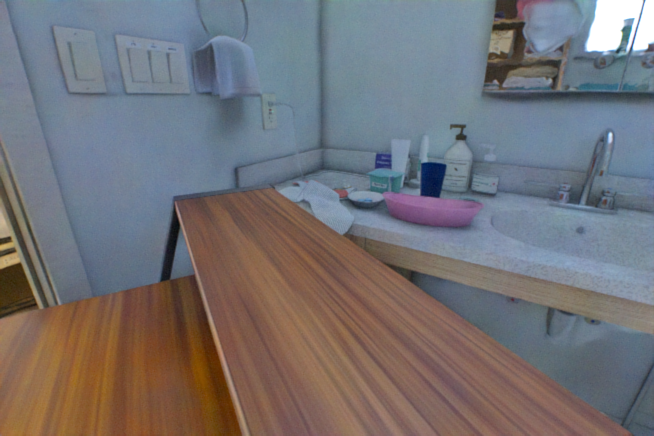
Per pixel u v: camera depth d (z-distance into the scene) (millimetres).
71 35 573
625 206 887
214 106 878
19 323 470
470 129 1056
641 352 988
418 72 1086
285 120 1146
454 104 1058
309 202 896
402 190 1065
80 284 659
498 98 986
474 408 179
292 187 1025
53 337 443
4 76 502
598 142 814
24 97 528
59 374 383
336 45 1208
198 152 863
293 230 425
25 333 450
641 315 555
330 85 1273
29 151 548
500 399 184
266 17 975
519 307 1149
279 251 367
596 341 1048
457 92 1042
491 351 220
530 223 891
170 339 442
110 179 685
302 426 169
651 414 1015
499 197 990
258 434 165
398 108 1159
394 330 241
